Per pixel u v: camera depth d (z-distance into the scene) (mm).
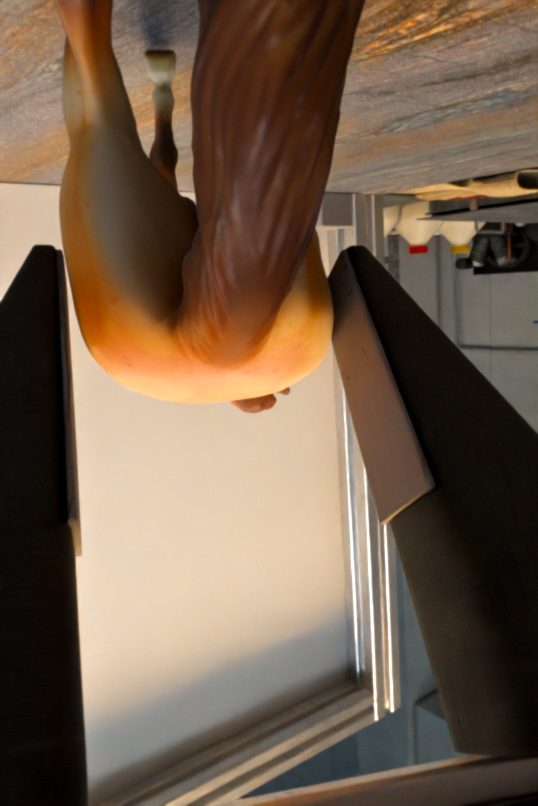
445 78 302
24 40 234
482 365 4834
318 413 716
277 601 709
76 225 117
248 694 699
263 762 666
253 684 701
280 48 76
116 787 619
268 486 686
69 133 120
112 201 115
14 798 76
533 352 4467
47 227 531
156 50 245
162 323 116
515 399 4674
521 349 4531
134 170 118
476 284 4768
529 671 94
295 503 710
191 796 619
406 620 5188
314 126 81
